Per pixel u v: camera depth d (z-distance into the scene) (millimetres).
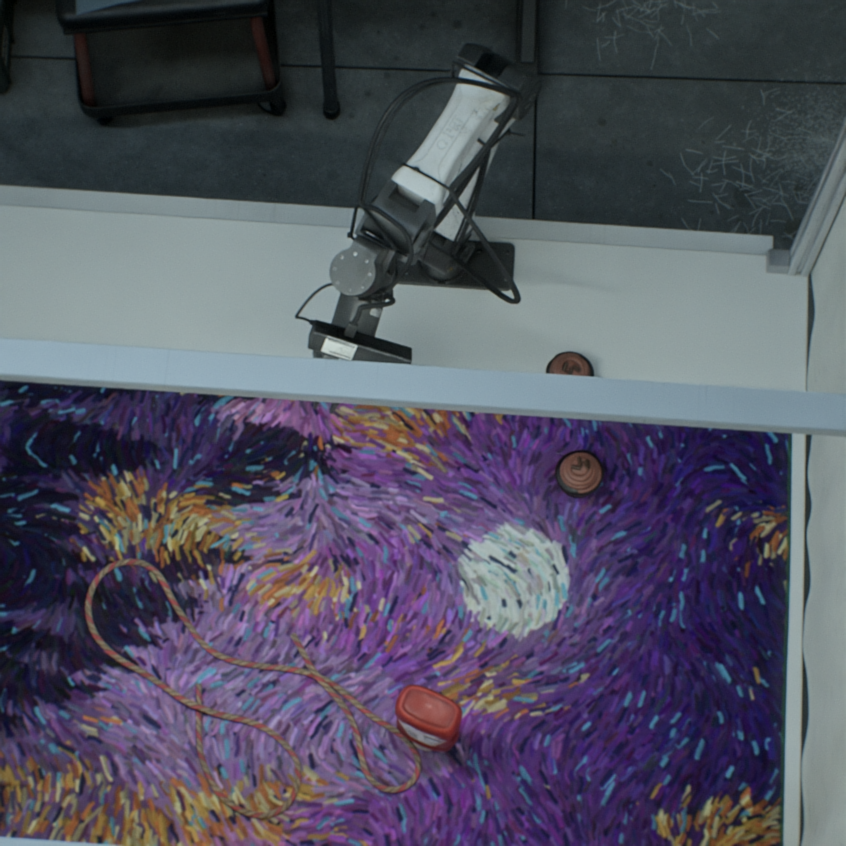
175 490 2998
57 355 1971
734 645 2934
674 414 1957
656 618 2945
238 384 1963
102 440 3020
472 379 1966
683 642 2935
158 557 2968
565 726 2898
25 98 4118
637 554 2973
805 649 2918
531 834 2853
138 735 2891
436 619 2943
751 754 2888
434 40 4162
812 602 2899
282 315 3080
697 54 4156
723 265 3108
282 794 2867
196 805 2862
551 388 1964
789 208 4056
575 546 2976
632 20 4178
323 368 1969
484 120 2743
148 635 2934
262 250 3111
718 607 2950
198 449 3016
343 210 3135
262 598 2951
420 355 3063
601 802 2867
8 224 3122
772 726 2900
